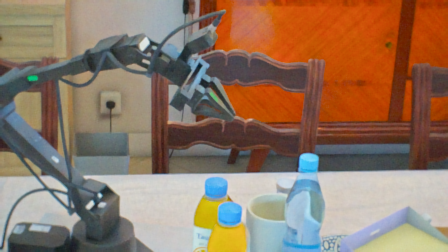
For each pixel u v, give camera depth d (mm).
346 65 3647
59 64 1921
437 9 3592
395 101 3727
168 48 1838
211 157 4231
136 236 2174
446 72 2696
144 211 2299
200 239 1917
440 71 2689
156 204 2323
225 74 2708
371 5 3560
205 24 3506
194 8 3671
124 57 1844
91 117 4128
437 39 3641
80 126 4140
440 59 3676
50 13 3467
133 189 2361
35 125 3667
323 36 3590
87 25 3961
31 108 3638
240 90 3645
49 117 2642
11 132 1997
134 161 4172
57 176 1948
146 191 2358
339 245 2184
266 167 4170
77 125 4136
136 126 4166
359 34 3601
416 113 2694
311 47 3603
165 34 4010
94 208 1996
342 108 3718
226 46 3568
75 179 2010
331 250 2174
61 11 3468
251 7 3516
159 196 2347
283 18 3546
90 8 3933
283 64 2686
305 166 1853
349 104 3714
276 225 1966
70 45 3894
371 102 3720
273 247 1987
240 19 3531
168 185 2380
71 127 3925
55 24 3507
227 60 2698
